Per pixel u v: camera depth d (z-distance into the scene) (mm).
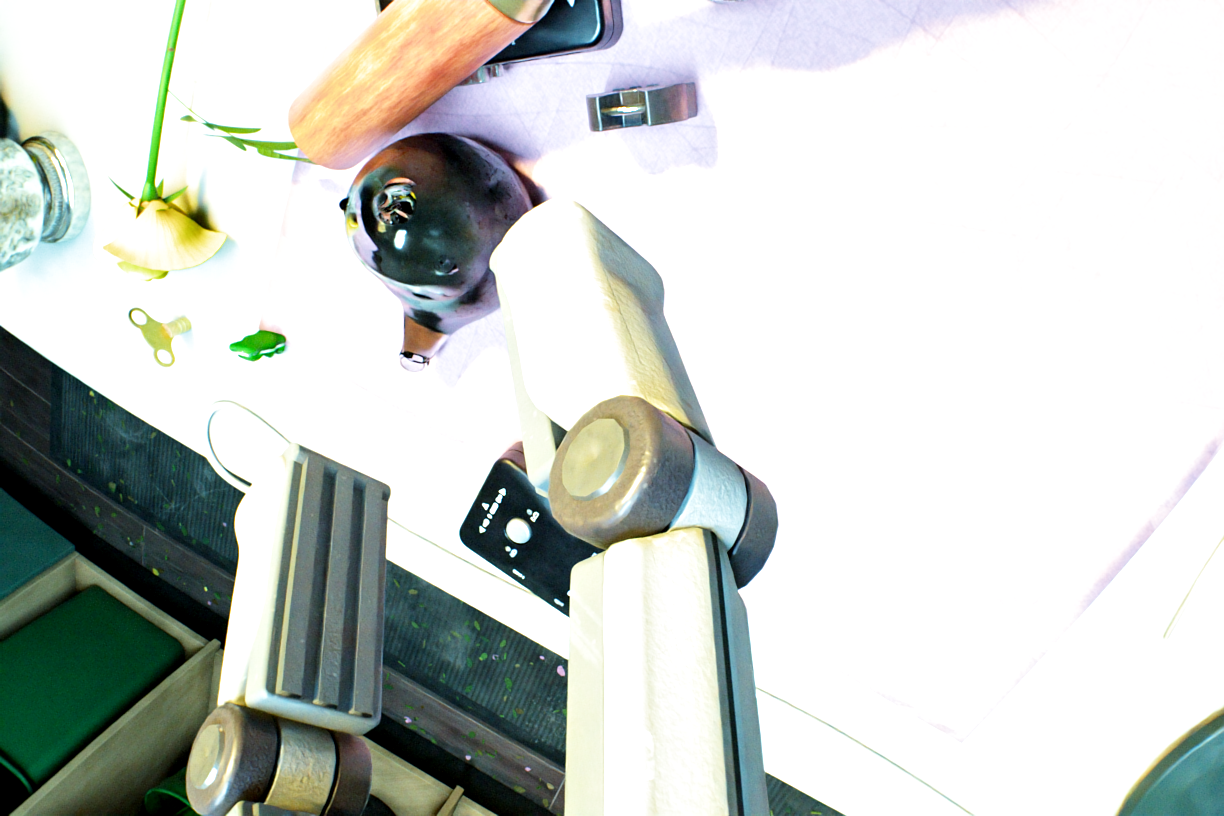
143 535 1963
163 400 528
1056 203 331
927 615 416
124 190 430
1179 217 317
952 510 392
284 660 91
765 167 361
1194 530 359
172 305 496
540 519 434
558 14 339
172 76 438
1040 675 409
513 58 353
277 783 86
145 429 1817
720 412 410
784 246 371
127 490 1913
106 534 2008
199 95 437
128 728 1618
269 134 433
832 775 471
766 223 370
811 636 441
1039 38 311
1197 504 355
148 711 1671
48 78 467
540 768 1821
